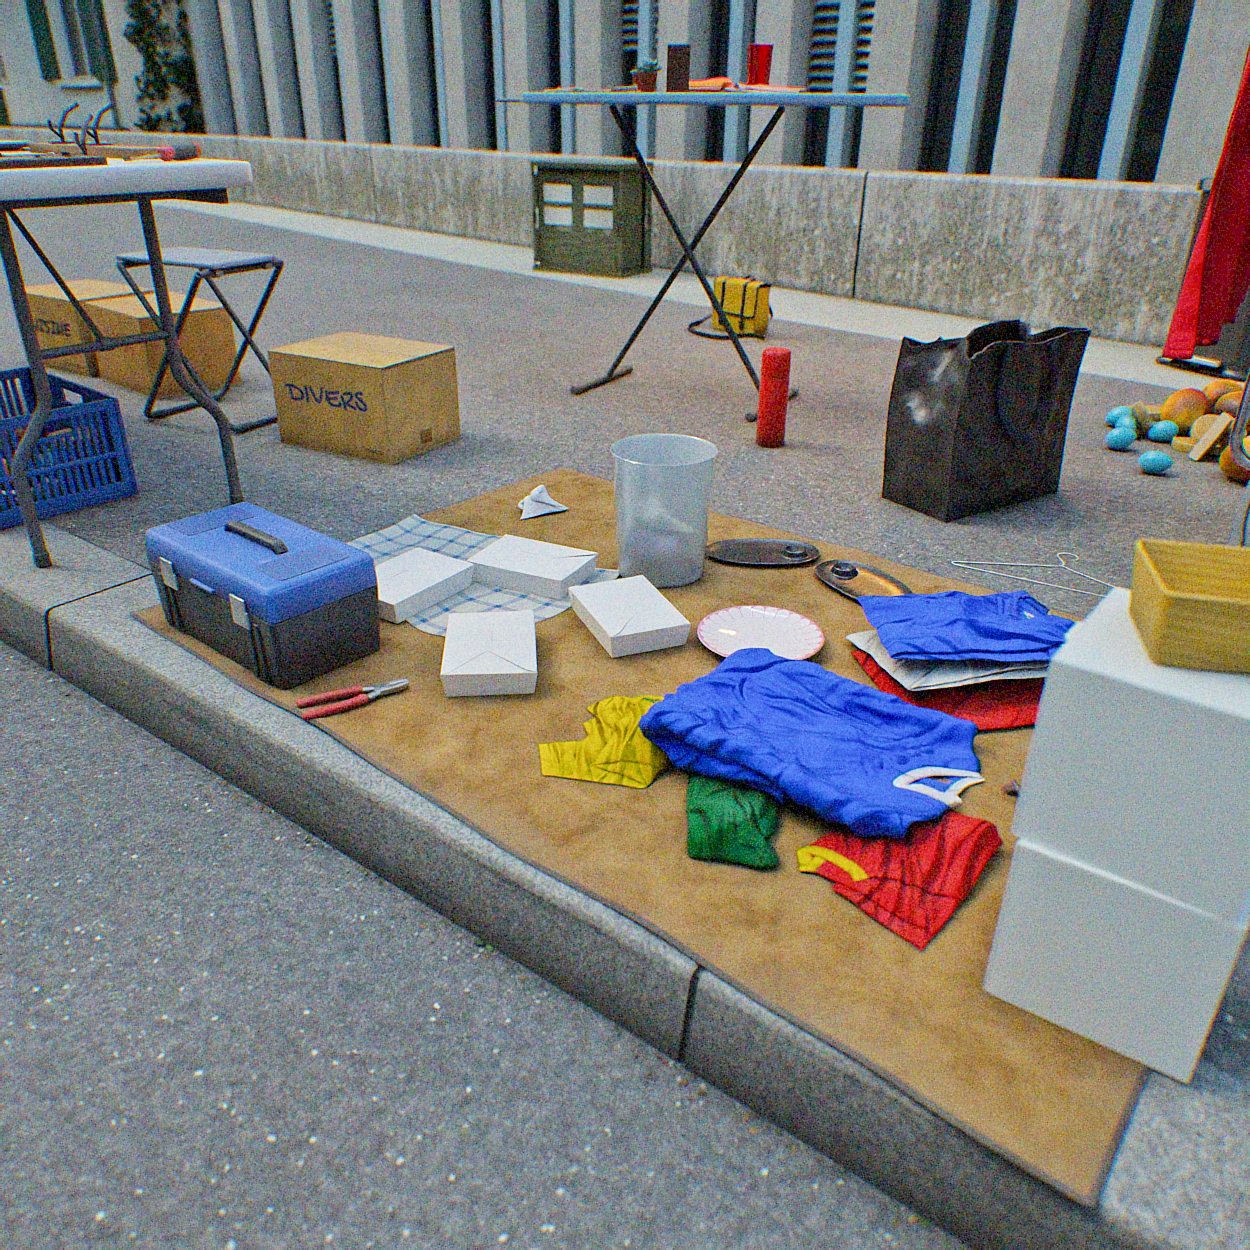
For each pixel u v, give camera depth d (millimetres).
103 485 2388
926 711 1503
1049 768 955
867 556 2137
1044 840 986
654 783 1416
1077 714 919
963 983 1096
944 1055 1013
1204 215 1841
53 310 3459
